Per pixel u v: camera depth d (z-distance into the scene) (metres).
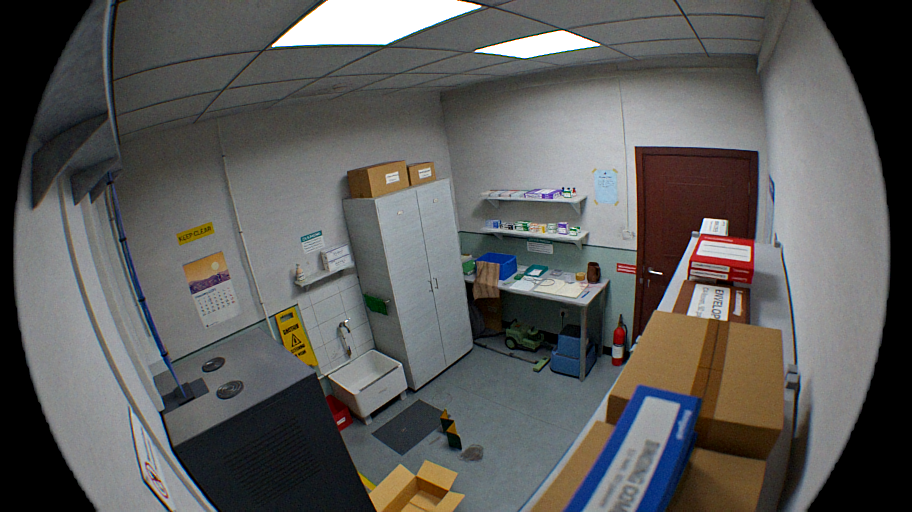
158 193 2.104
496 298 4.392
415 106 3.761
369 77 2.335
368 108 3.348
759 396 0.421
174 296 2.266
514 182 3.763
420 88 3.427
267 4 0.780
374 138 3.448
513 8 1.217
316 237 3.132
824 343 0.439
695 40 1.650
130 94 1.005
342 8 0.975
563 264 3.687
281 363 1.335
